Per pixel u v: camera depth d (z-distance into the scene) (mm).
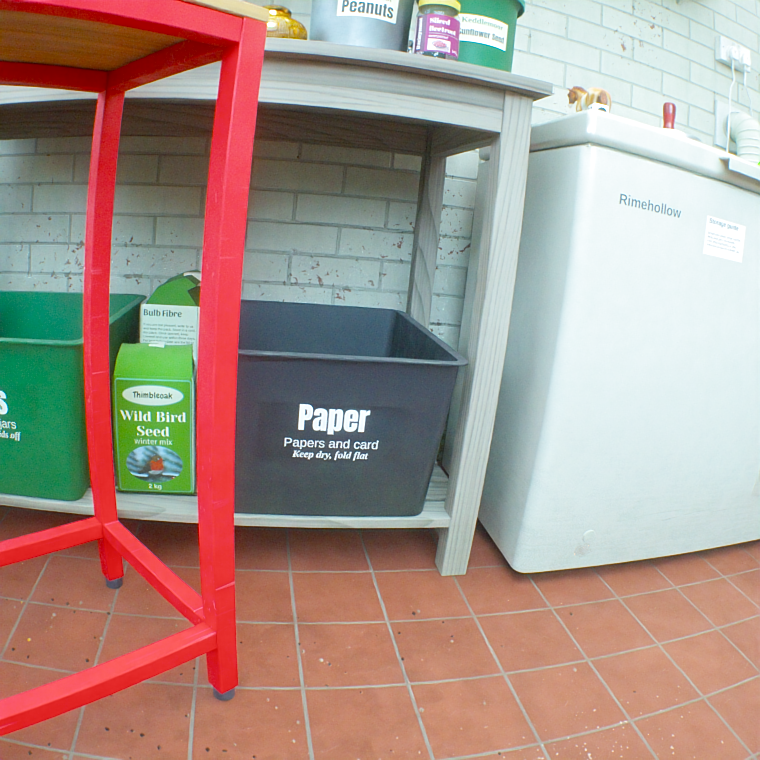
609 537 1035
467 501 1017
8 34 462
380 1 789
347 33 802
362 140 1279
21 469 873
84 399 895
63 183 1247
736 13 1398
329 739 644
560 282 924
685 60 1418
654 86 1426
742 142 1401
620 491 1010
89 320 764
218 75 773
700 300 938
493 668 803
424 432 967
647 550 1066
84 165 1247
